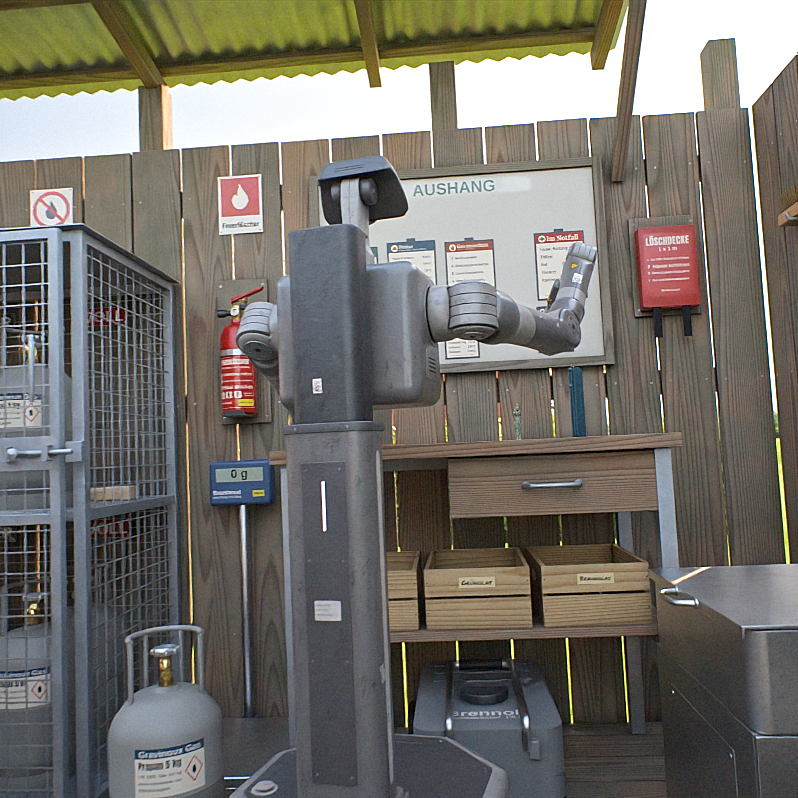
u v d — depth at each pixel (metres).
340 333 1.270
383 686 1.231
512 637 1.820
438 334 1.420
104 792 1.829
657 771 1.926
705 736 1.373
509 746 1.643
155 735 1.453
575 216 2.387
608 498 1.781
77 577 1.788
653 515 2.319
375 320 1.365
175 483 2.391
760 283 2.347
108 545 2.436
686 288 2.306
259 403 2.419
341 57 2.588
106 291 2.454
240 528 2.324
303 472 1.256
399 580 1.870
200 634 1.575
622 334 2.366
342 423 1.241
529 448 1.777
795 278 2.142
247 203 2.481
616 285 2.379
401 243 2.419
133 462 2.450
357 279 1.287
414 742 1.529
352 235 1.287
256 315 1.524
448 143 2.452
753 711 1.154
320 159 2.478
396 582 1.870
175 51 2.574
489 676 2.005
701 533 2.305
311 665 1.231
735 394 2.328
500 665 2.032
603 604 1.829
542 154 2.427
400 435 2.394
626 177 2.401
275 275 2.462
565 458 1.795
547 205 2.396
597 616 1.828
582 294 1.756
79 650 1.775
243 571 2.312
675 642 1.542
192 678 2.394
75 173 2.536
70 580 2.435
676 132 2.401
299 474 1.260
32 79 2.645
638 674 2.190
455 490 1.809
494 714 1.717
